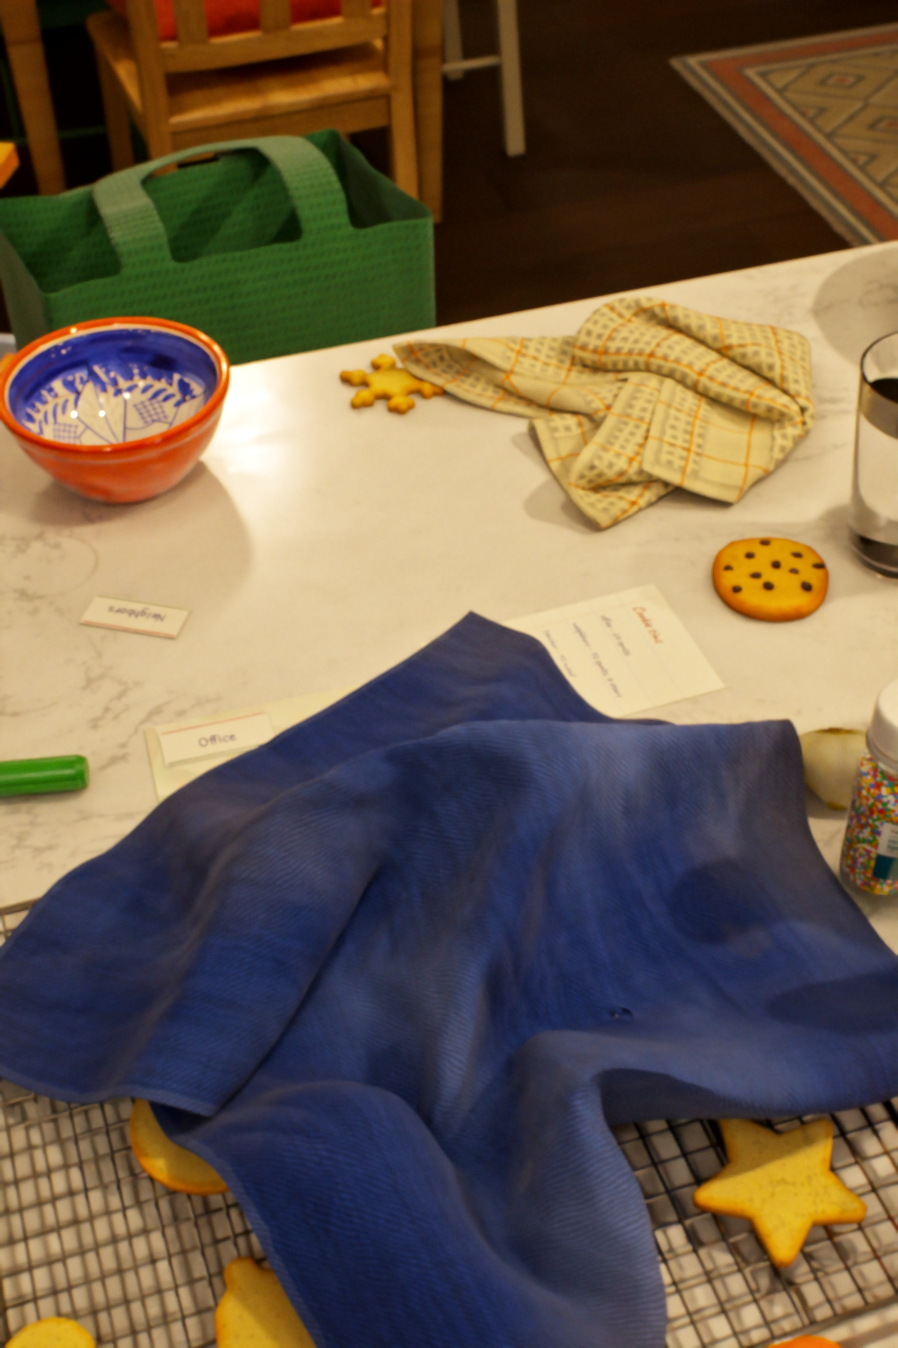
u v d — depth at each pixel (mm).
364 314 1262
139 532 983
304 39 2379
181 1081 647
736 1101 623
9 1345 604
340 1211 596
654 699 871
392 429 1053
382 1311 578
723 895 750
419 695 873
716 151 3271
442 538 972
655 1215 661
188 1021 659
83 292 1178
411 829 747
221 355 1001
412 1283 577
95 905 753
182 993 668
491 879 695
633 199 3139
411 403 1064
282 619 924
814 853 789
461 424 1055
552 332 1130
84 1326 633
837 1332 625
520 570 950
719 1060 640
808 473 1010
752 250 2992
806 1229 630
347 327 1263
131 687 887
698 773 768
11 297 1279
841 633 905
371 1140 611
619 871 744
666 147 3288
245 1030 665
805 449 1027
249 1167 610
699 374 1034
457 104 3449
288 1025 697
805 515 980
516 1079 669
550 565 952
